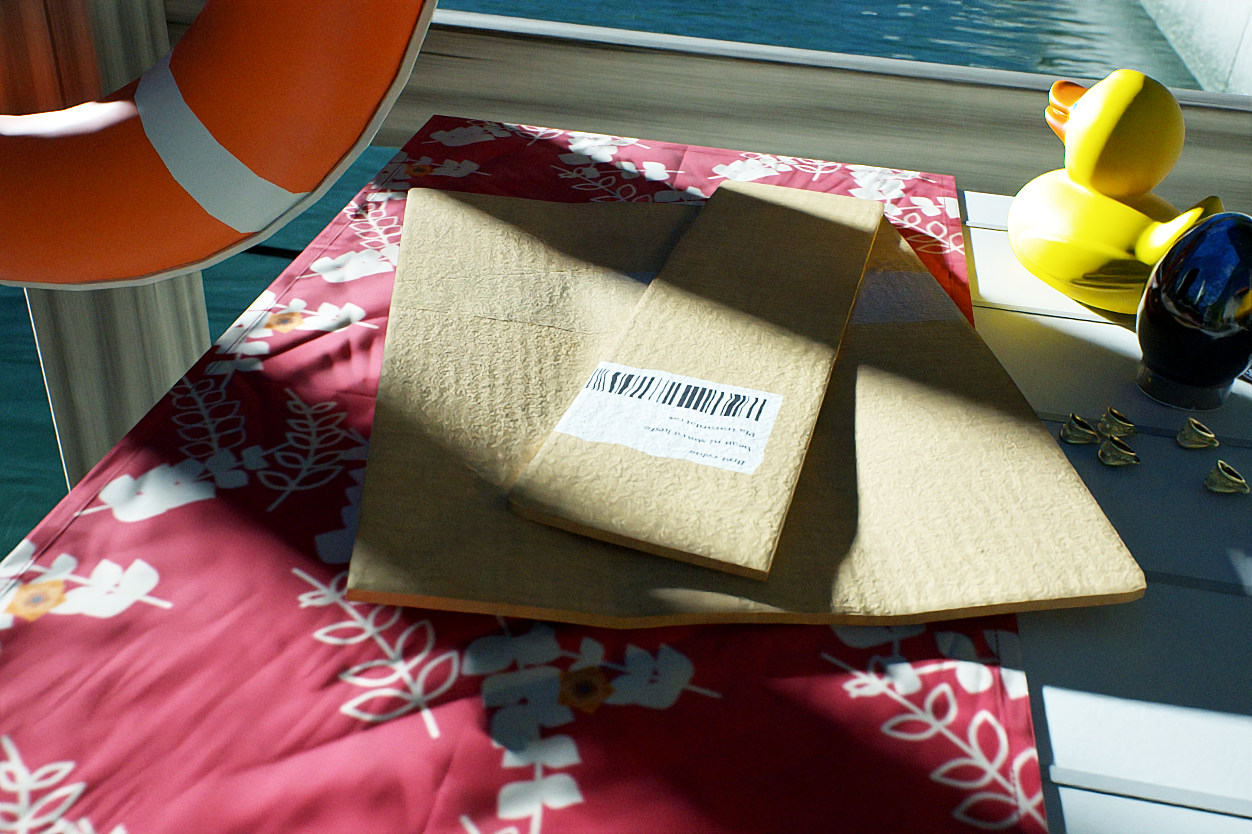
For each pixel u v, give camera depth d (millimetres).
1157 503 399
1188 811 292
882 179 623
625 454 380
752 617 331
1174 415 446
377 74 656
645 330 451
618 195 583
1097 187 499
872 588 344
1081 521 363
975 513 367
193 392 415
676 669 319
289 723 295
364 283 490
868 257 520
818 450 400
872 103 794
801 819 281
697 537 348
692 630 331
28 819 268
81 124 700
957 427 404
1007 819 285
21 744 285
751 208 557
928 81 783
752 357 438
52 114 718
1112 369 472
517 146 629
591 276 497
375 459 361
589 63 811
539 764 289
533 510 350
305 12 627
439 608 319
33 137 708
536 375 422
